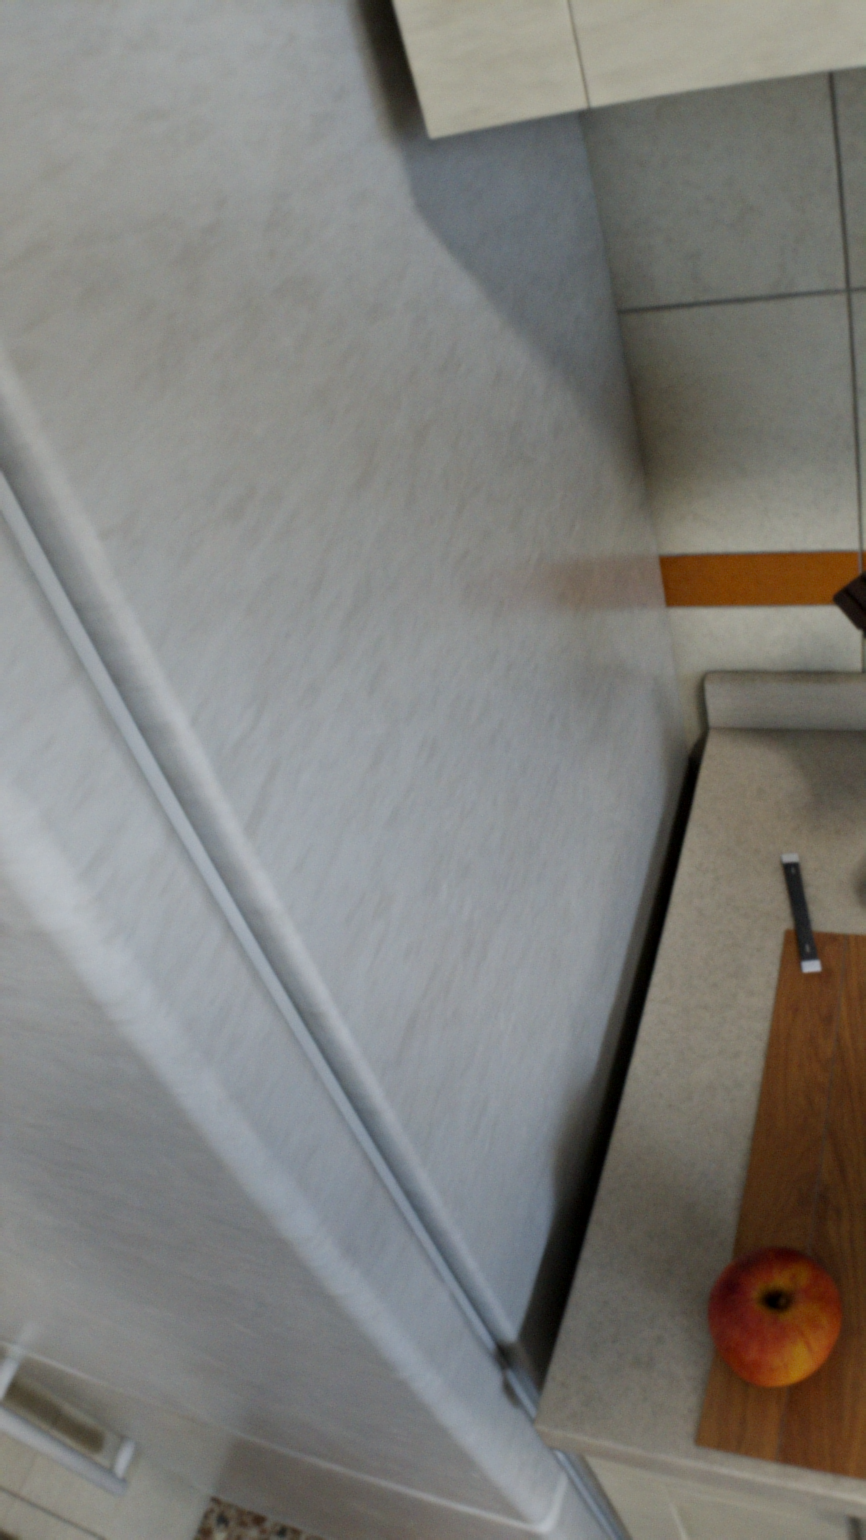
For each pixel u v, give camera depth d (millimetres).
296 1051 358
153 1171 367
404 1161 447
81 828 260
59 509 252
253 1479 984
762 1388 521
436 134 363
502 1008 538
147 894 284
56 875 254
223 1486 1148
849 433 718
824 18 297
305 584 352
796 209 628
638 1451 516
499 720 520
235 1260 413
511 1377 617
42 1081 342
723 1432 510
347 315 370
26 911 259
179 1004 298
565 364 602
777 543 797
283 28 322
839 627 828
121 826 274
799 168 610
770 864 789
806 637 845
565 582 611
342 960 384
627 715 751
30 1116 373
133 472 272
